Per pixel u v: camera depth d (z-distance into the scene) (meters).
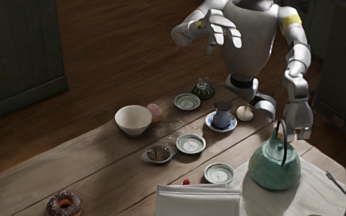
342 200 1.368
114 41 3.612
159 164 1.466
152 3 4.175
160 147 1.528
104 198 1.346
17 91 2.833
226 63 1.808
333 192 1.393
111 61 3.382
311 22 3.334
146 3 4.171
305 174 1.451
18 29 2.614
